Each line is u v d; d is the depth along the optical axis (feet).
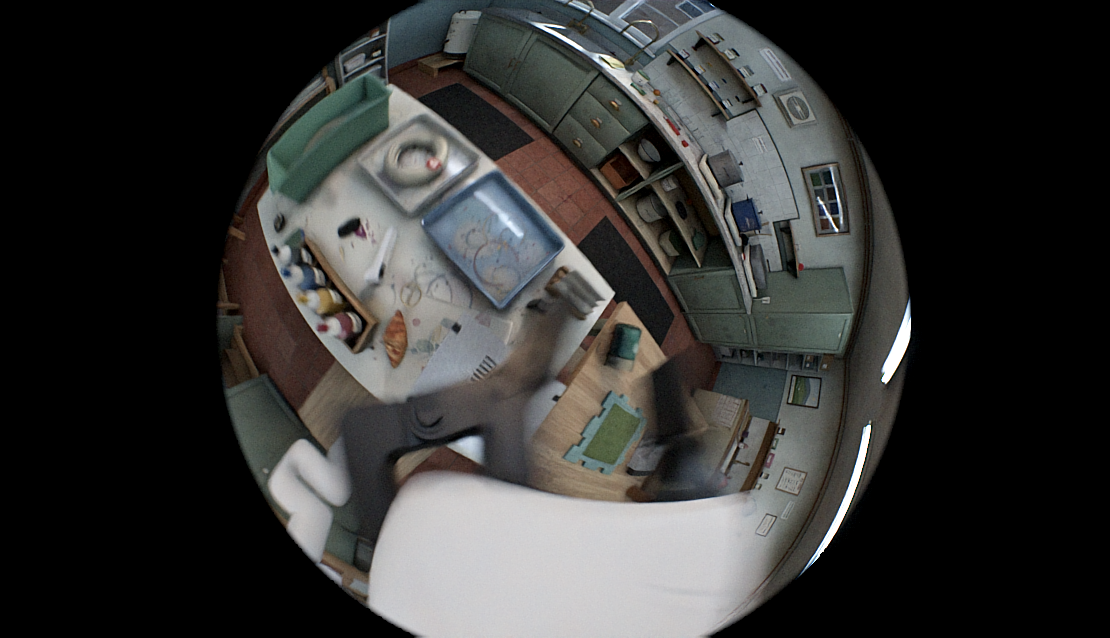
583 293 1.820
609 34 1.706
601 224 5.552
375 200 1.108
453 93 3.131
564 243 1.830
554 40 1.649
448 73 2.815
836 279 2.313
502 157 4.140
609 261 5.676
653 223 6.157
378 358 1.212
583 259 2.088
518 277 1.761
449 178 1.314
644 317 6.404
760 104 1.266
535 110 3.829
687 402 0.228
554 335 0.193
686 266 5.983
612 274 5.735
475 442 1.064
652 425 0.266
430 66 2.119
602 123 3.432
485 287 1.629
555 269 1.941
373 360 1.188
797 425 4.066
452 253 1.487
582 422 2.041
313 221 0.772
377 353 1.209
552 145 4.777
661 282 6.880
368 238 1.126
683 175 4.768
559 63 2.274
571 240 5.110
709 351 9.156
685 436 0.212
